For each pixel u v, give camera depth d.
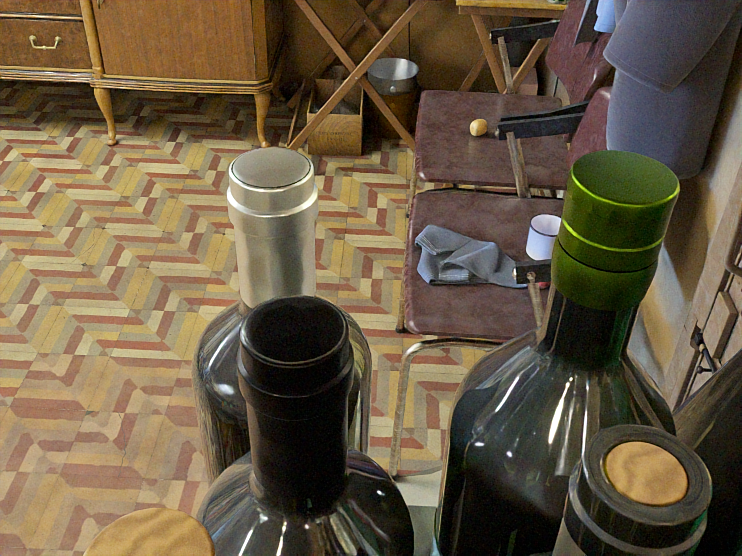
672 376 1.595
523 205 2.000
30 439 2.002
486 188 2.965
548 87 3.137
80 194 2.868
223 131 3.254
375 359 2.252
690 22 1.262
